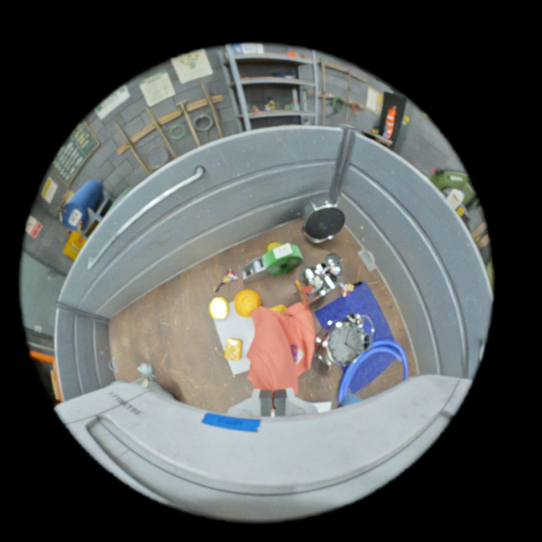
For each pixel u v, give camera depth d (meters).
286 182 0.313
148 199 0.207
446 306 0.113
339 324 0.270
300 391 0.280
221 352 0.348
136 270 0.349
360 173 0.245
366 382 0.244
